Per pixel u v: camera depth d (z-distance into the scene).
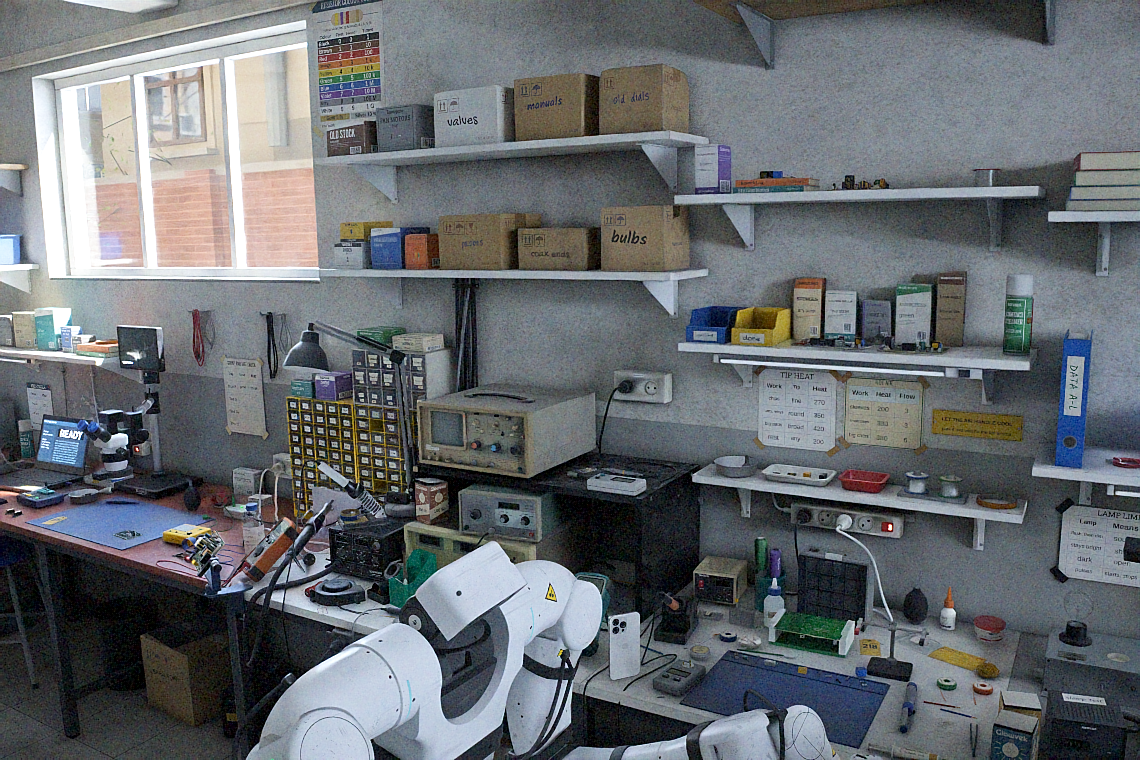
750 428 2.419
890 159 2.139
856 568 2.154
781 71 2.236
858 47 2.136
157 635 3.360
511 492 2.377
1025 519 2.106
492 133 2.421
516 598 1.147
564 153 2.534
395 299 2.940
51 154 3.923
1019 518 1.991
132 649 3.504
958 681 1.917
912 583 2.262
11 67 3.837
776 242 2.309
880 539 2.287
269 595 2.407
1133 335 1.938
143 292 3.629
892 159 2.137
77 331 3.704
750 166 2.313
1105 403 1.985
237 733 0.925
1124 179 1.716
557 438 2.447
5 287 4.159
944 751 1.660
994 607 2.170
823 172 2.223
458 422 2.448
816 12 2.139
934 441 2.186
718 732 1.156
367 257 2.765
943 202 2.095
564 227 2.611
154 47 3.386
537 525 2.319
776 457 2.395
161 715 3.342
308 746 0.855
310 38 2.987
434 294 2.883
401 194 2.890
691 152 2.386
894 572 2.281
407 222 2.895
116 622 3.465
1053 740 1.608
